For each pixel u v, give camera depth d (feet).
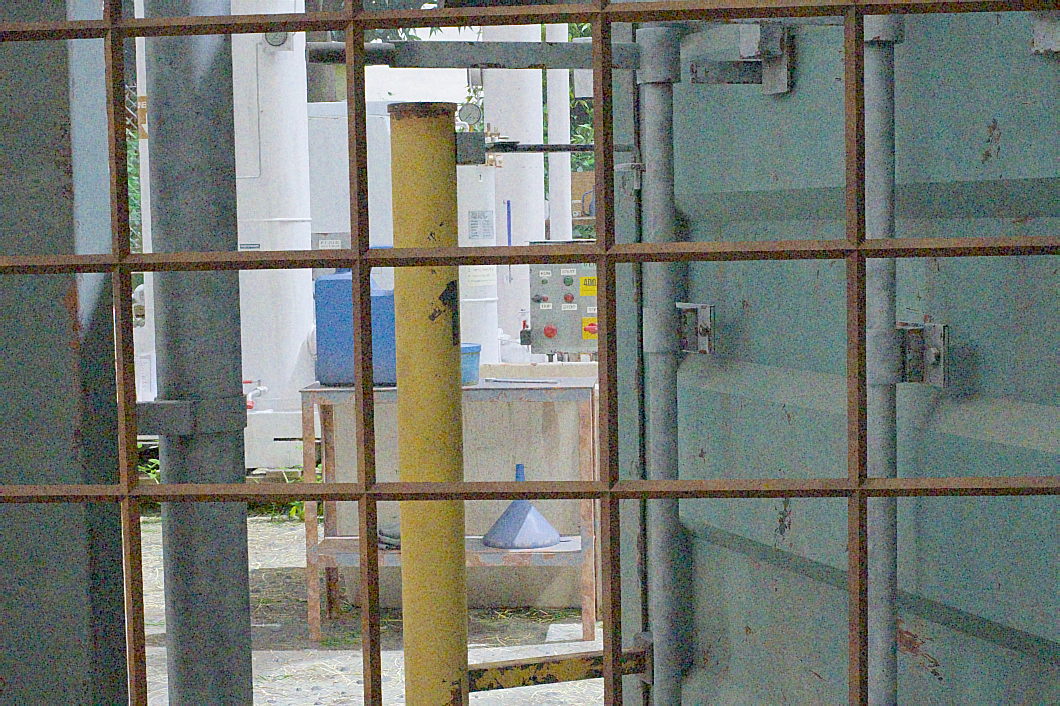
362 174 1.266
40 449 4.296
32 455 4.299
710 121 7.205
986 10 1.224
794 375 6.845
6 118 4.241
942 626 6.012
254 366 18.345
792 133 6.585
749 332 7.218
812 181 6.465
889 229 5.707
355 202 1.266
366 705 1.297
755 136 6.854
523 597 13.225
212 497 1.293
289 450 17.821
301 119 18.310
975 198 5.623
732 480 1.264
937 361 5.675
